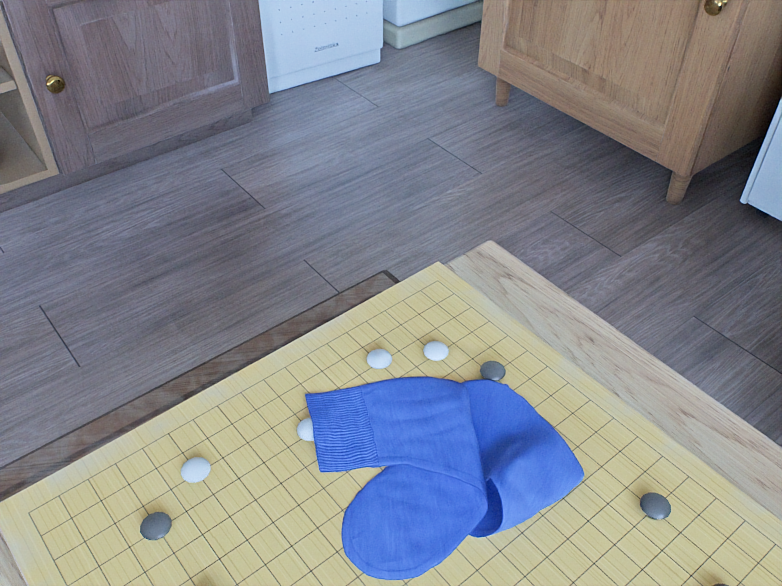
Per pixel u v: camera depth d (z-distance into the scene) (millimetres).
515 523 512
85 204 1591
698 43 1349
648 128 1512
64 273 1433
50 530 516
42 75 1418
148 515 517
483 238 1517
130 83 1536
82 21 1412
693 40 1354
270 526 519
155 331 1324
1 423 1179
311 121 1840
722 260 1472
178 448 565
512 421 579
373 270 1445
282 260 1464
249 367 624
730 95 1414
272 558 502
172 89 1605
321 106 1893
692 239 1518
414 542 509
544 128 1823
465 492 534
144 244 1497
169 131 1652
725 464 594
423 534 513
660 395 644
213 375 1245
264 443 569
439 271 712
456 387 596
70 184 1629
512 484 516
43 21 1367
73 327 1330
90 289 1401
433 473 546
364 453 560
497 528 514
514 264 766
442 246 1498
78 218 1556
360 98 1923
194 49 1584
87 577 492
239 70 1678
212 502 532
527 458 536
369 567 496
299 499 535
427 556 502
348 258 1470
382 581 491
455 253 1483
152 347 1297
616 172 1689
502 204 1600
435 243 1505
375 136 1793
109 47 1469
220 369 1255
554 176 1676
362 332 653
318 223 1549
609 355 677
